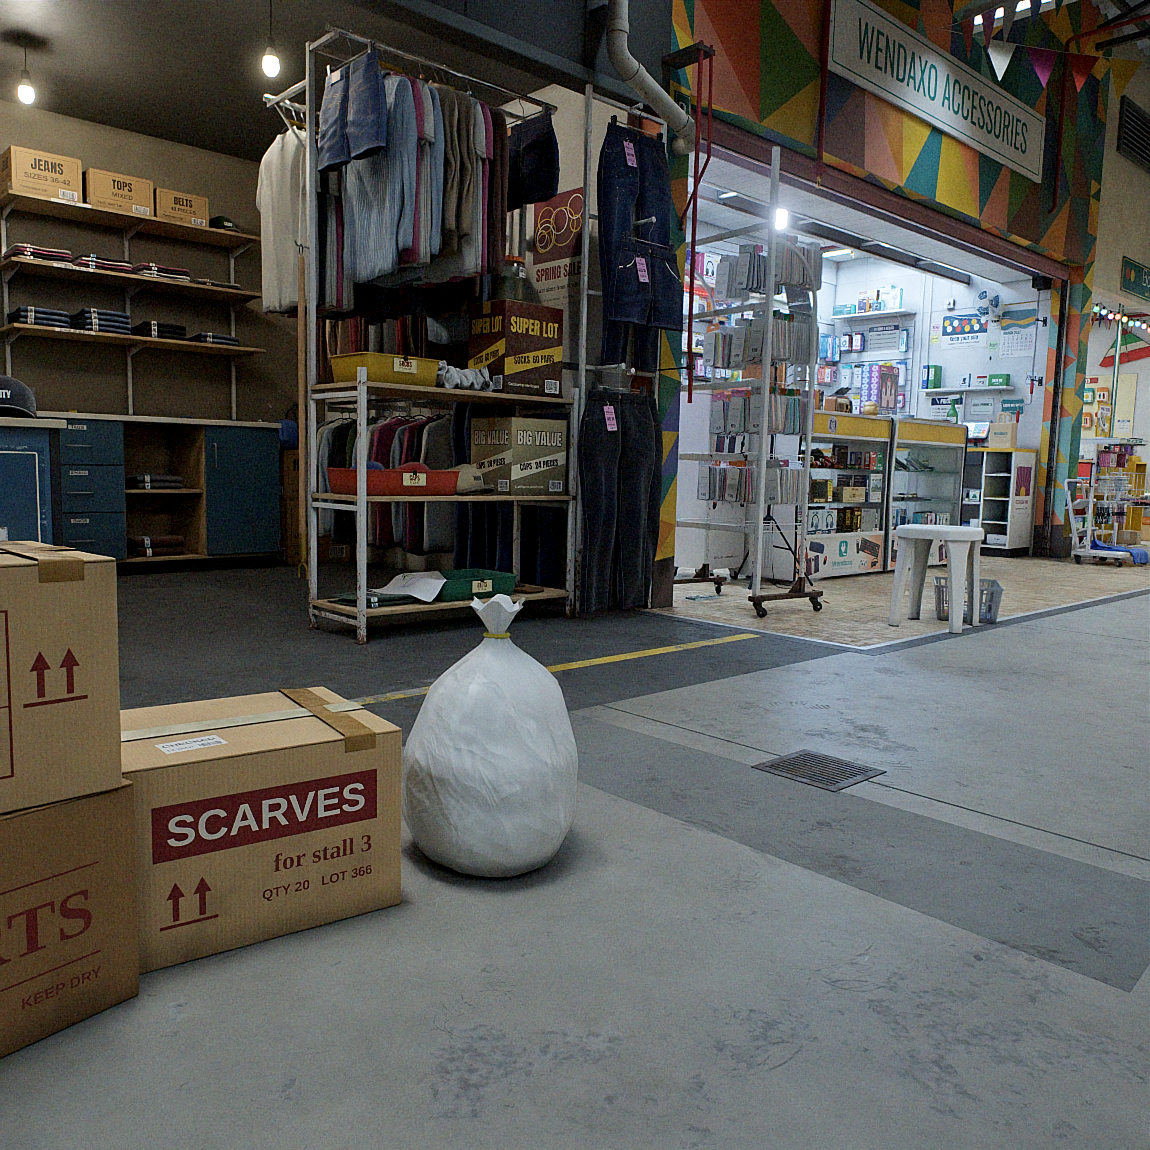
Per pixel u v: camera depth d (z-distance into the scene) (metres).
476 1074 1.070
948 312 8.724
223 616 4.108
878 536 6.414
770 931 1.419
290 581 5.337
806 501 4.556
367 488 3.566
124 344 5.730
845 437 6.011
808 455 4.531
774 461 4.533
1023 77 6.784
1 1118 0.980
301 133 3.808
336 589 5.053
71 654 1.098
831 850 1.727
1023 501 8.114
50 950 1.112
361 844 1.426
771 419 4.448
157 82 4.927
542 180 3.997
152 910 1.257
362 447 3.483
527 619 4.226
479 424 4.172
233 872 1.316
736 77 4.680
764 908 1.493
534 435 4.077
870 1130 0.994
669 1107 1.022
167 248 5.889
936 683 3.133
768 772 2.163
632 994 1.240
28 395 2.857
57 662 1.088
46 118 5.380
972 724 2.627
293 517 6.148
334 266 3.877
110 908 1.168
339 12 4.107
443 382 3.820
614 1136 0.976
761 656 3.515
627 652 3.529
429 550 5.031
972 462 8.159
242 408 6.308
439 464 5.036
